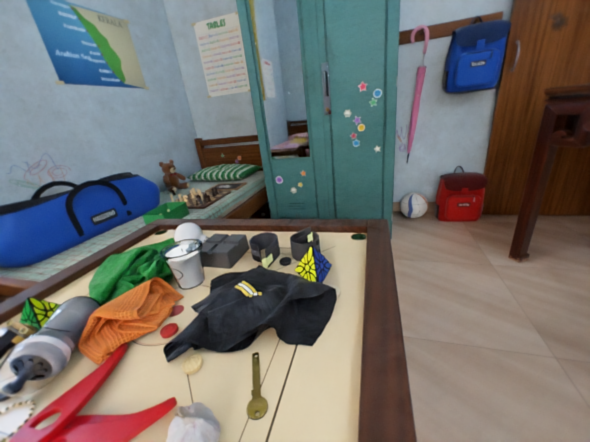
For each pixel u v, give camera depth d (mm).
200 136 2547
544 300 1161
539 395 810
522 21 1523
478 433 737
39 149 1375
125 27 1825
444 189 1902
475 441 721
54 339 398
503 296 1211
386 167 1617
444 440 731
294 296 467
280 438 296
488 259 1487
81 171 1570
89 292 578
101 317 462
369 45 1390
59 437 307
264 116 1707
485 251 1564
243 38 1552
